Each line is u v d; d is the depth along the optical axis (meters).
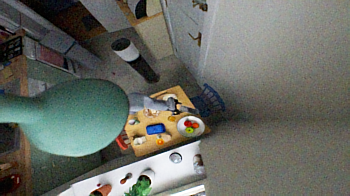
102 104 0.254
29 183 0.940
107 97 0.267
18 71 1.415
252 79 0.672
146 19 1.358
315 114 0.460
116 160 1.590
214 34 0.745
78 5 3.354
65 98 0.232
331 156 0.235
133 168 0.819
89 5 2.076
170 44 1.909
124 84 2.151
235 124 1.062
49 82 1.657
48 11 3.355
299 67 0.413
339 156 0.227
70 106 0.228
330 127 0.359
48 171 1.103
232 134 0.720
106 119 0.251
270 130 0.536
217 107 1.652
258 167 0.285
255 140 0.476
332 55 0.321
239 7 0.484
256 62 0.573
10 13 1.695
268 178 0.236
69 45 1.808
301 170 0.226
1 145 1.187
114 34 2.660
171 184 0.747
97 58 2.302
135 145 0.931
